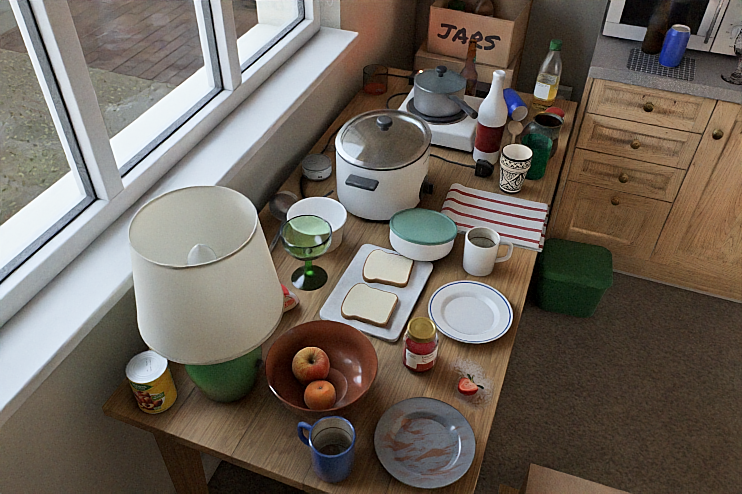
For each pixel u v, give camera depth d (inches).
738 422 82.87
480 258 58.54
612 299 99.04
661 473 77.33
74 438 49.98
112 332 51.20
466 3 98.48
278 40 72.57
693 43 82.22
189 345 40.54
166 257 46.31
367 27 89.81
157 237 44.25
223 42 60.44
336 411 45.69
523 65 110.85
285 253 62.30
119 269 47.32
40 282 45.27
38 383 40.56
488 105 69.45
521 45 97.89
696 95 77.63
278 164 73.13
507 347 53.97
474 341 53.38
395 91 87.11
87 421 51.02
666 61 79.06
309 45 76.60
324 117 82.94
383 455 45.48
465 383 50.02
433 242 58.75
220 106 62.18
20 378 39.90
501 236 64.25
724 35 80.33
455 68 94.72
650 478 76.82
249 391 49.80
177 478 58.14
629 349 91.66
